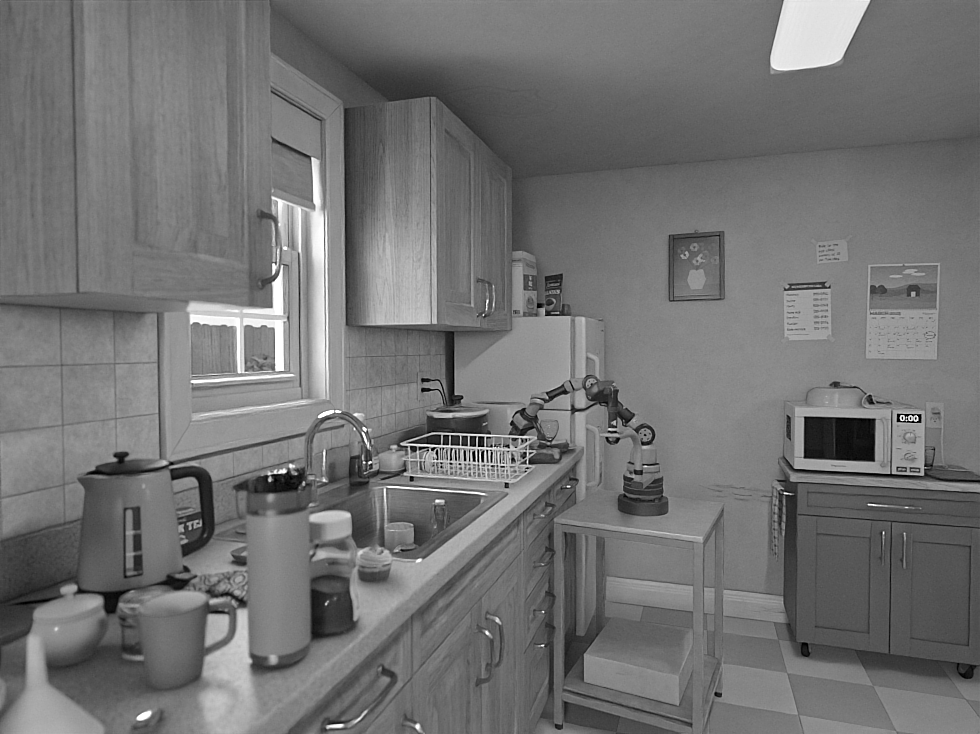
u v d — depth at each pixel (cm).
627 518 214.5
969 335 275.0
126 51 88.7
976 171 272.5
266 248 117.6
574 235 328.7
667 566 318.3
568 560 250.5
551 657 221.9
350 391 205.5
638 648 223.0
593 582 287.2
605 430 326.4
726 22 176.1
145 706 72.6
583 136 270.8
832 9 157.8
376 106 198.3
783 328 298.4
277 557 80.2
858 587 253.9
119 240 87.8
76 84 83.1
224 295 107.3
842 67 204.6
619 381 323.4
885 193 283.6
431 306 194.9
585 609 267.5
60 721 62.8
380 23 176.2
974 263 273.7
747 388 304.1
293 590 81.3
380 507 186.5
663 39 185.7
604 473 327.1
